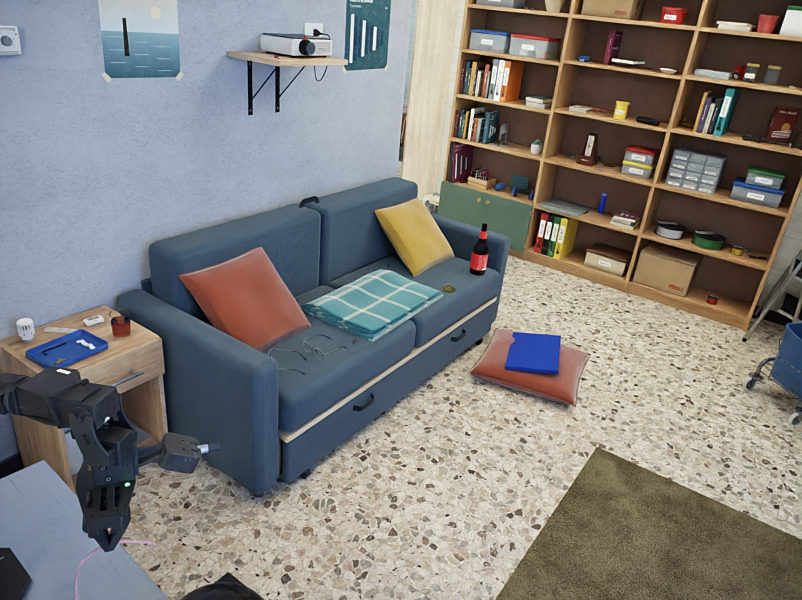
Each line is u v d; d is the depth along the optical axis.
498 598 1.956
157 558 1.985
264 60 2.328
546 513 2.330
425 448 2.605
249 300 2.360
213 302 2.276
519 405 2.958
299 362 2.323
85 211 2.164
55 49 1.912
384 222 3.187
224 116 2.524
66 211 2.107
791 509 2.480
